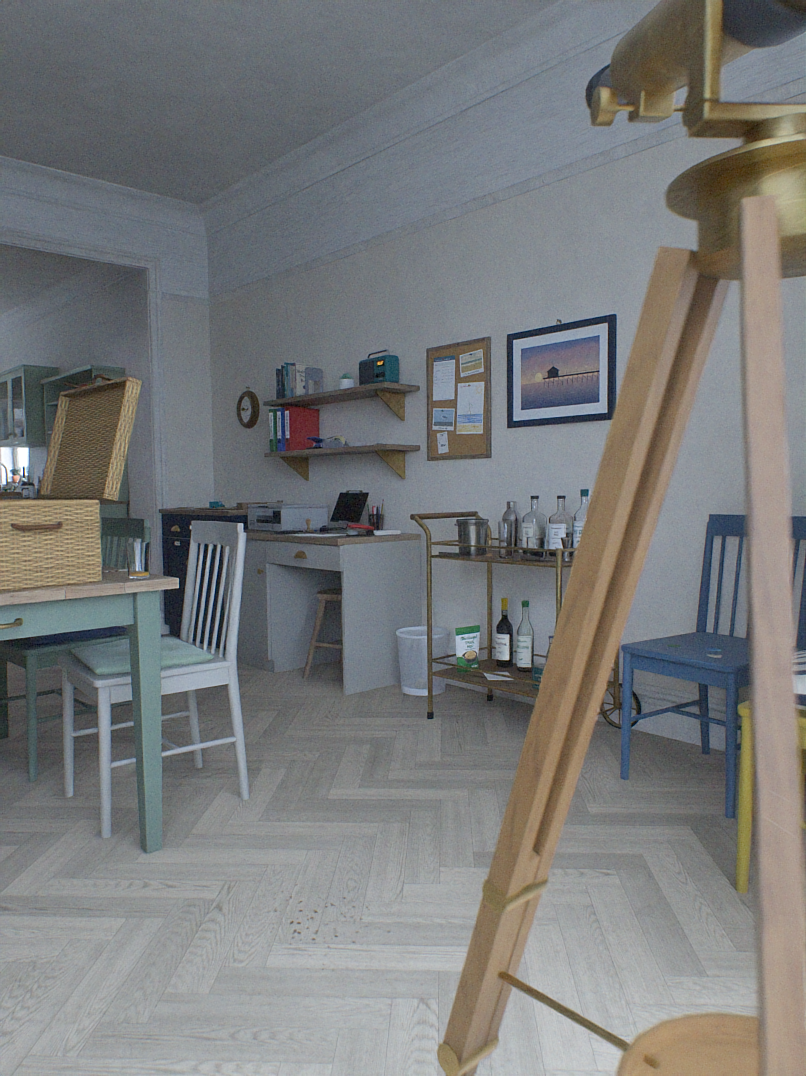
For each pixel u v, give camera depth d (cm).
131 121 416.4
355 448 409.3
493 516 376.3
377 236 423.5
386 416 429.1
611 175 320.5
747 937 174.4
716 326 58.5
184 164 472.1
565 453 344.0
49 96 389.1
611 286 323.1
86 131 427.4
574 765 68.3
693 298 58.0
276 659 430.3
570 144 334.1
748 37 53.1
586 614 60.9
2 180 468.5
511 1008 151.5
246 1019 149.2
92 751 303.7
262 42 344.1
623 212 317.4
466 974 73.1
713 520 286.9
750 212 45.4
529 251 352.7
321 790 261.9
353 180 439.4
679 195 52.8
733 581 291.8
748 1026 64.7
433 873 204.8
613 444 58.3
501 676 312.3
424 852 216.7
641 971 162.6
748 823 191.7
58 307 775.4
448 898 192.3
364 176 432.4
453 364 388.6
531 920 73.7
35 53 350.7
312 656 416.4
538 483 355.6
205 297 561.6
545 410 349.4
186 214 542.7
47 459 240.6
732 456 289.7
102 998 155.9
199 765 284.4
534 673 310.7
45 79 373.0
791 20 49.1
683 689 308.7
